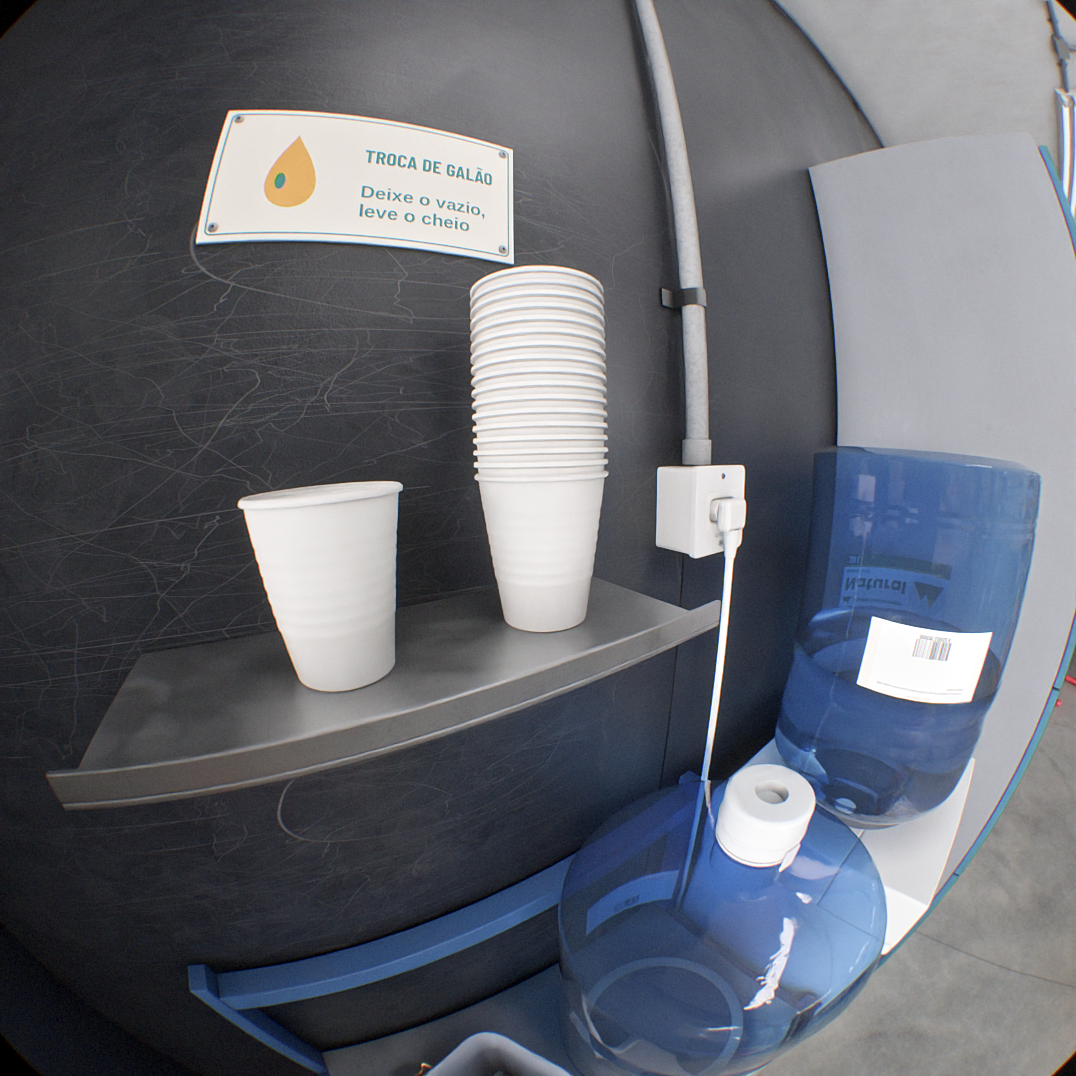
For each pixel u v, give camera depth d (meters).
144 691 0.132
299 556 0.135
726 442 0.412
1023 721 0.332
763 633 0.530
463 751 0.293
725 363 0.396
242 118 0.131
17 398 0.101
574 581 0.210
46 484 0.122
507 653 0.193
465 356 0.249
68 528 0.134
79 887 0.115
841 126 0.639
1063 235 0.180
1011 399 0.337
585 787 0.378
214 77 0.109
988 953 0.379
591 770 0.377
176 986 0.147
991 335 0.339
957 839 0.389
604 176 0.280
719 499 0.345
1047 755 0.985
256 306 0.176
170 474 0.167
